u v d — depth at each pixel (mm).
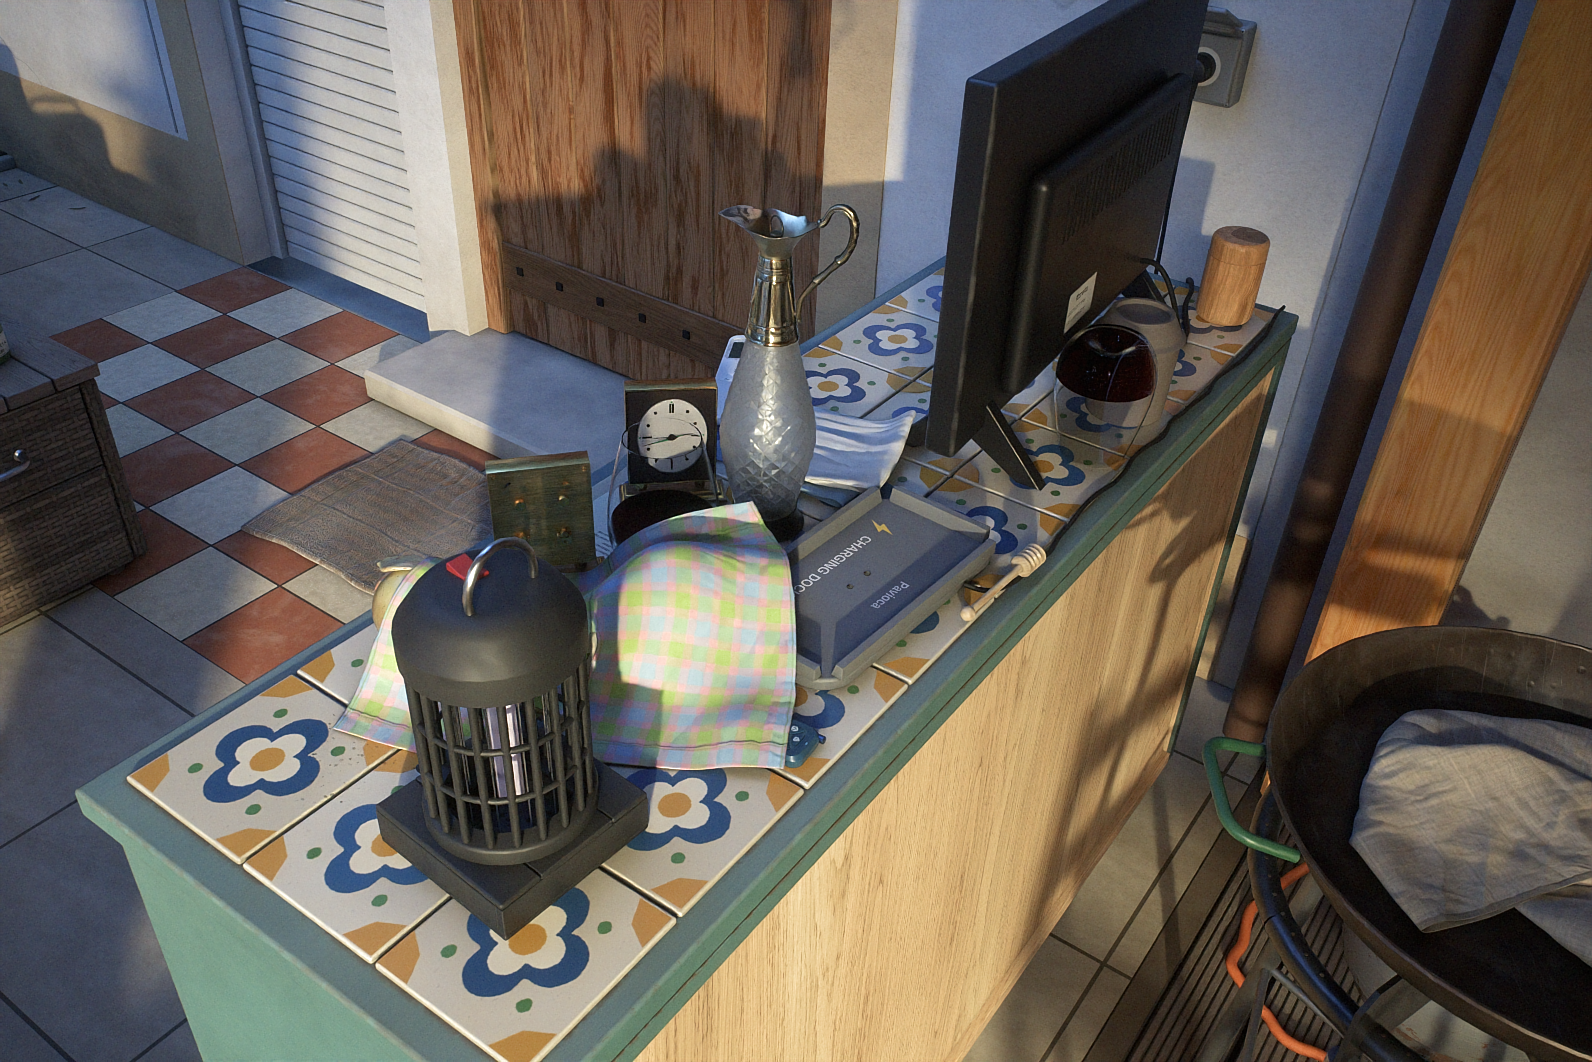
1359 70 1710
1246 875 1945
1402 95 1694
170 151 3439
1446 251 1748
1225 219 1900
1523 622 1919
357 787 914
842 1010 1158
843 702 1002
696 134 2492
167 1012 1695
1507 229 1493
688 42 2404
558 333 2992
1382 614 1799
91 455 2252
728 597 1008
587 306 2878
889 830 1083
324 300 3346
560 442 2708
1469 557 1808
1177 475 1438
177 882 865
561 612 759
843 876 1032
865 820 1026
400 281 3294
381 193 3176
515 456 2733
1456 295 1556
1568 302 1496
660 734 962
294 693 986
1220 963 1817
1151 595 1549
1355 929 879
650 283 2746
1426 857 931
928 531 1164
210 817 887
